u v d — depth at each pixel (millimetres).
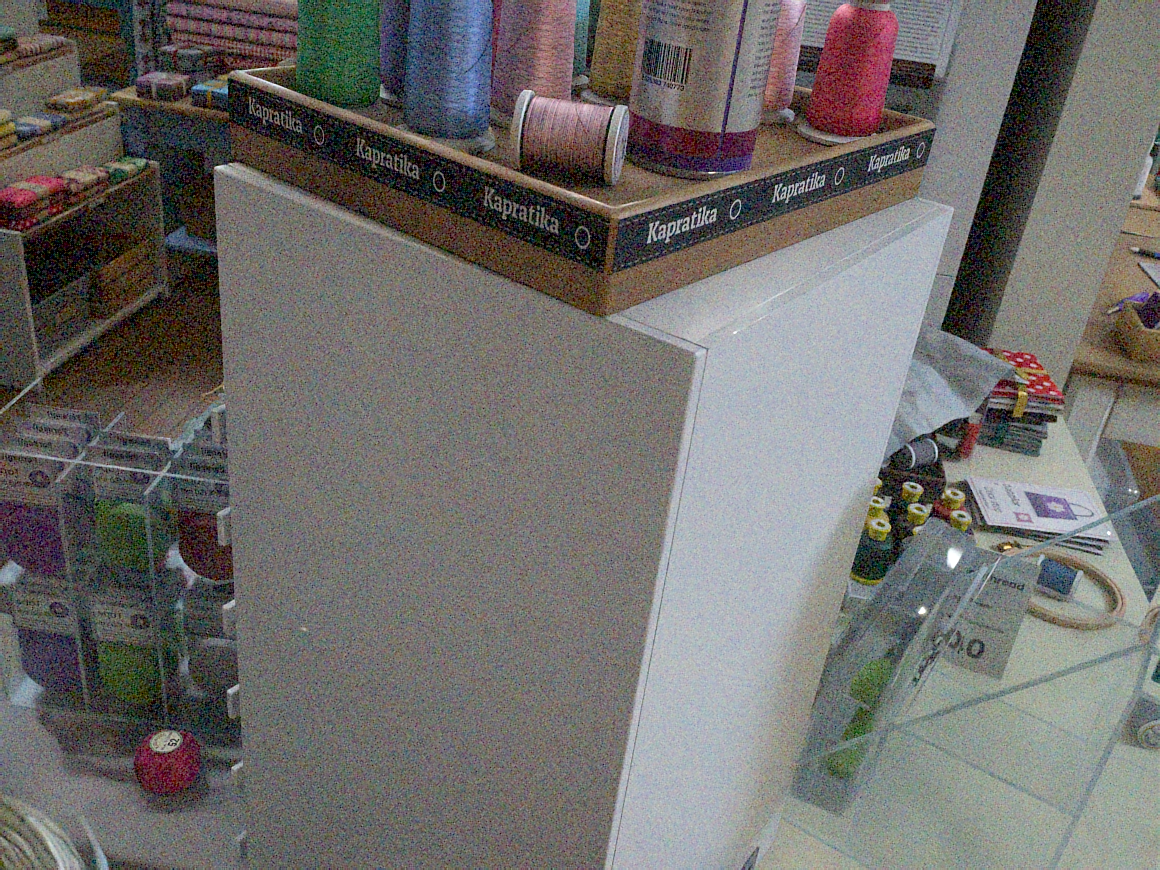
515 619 486
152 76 3151
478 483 470
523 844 539
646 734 487
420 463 488
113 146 3082
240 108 497
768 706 650
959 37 1403
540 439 440
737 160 480
